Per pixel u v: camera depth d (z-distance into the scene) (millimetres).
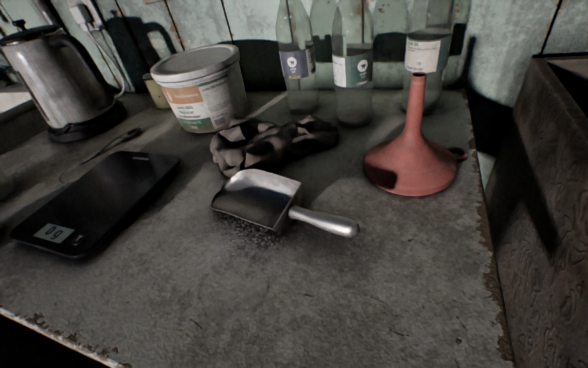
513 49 497
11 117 744
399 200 365
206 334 277
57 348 1144
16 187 557
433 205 350
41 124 821
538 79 438
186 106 551
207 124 576
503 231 513
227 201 416
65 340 298
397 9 517
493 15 477
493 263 282
